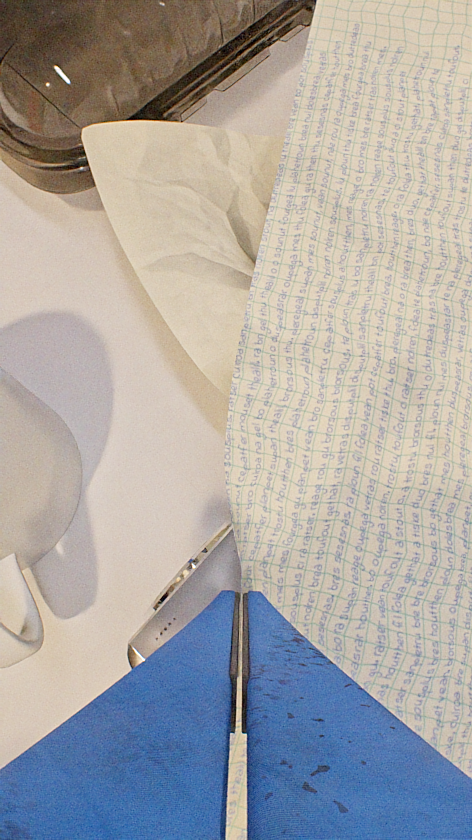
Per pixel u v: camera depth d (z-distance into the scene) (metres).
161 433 0.266
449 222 0.190
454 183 0.194
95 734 0.088
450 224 0.190
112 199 0.235
